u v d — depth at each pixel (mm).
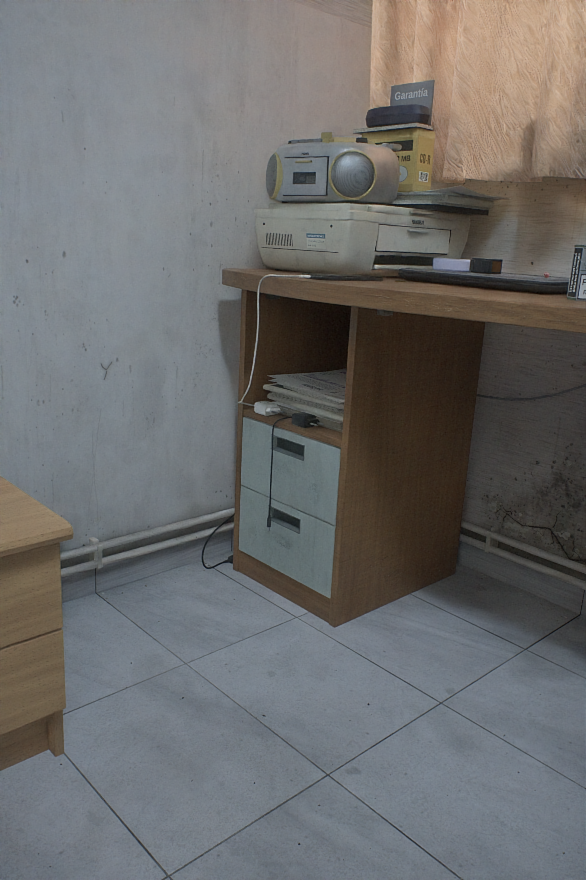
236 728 1260
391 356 1521
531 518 1793
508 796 1136
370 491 1578
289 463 1636
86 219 1487
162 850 1003
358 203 1536
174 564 1841
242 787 1126
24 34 1328
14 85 1336
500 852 1030
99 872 964
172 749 1200
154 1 1479
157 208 1591
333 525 1563
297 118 1793
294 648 1516
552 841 1054
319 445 1555
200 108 1606
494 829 1070
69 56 1390
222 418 1851
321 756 1202
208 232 1694
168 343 1690
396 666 1471
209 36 1580
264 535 1742
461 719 1316
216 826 1049
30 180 1394
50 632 1094
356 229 1466
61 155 1423
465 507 1934
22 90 1347
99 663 1427
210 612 1642
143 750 1194
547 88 1434
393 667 1466
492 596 1790
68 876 955
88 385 1576
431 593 1788
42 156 1399
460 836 1054
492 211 1751
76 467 1602
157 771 1149
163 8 1495
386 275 1597
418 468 1680
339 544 1553
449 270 1508
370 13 1874
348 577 1596
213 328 1767
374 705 1343
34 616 1065
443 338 1630
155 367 1681
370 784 1146
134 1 1451
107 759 1170
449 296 1137
